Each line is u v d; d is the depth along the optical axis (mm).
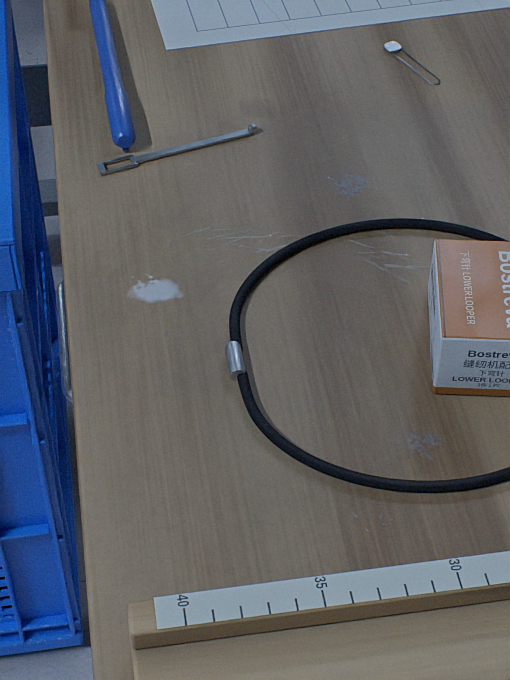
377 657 459
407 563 503
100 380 569
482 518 518
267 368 574
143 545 509
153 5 776
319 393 564
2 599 1242
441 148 682
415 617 471
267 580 498
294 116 701
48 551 1191
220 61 737
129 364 575
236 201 652
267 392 564
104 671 471
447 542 510
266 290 608
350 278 614
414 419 554
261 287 609
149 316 596
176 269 618
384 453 541
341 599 462
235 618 456
